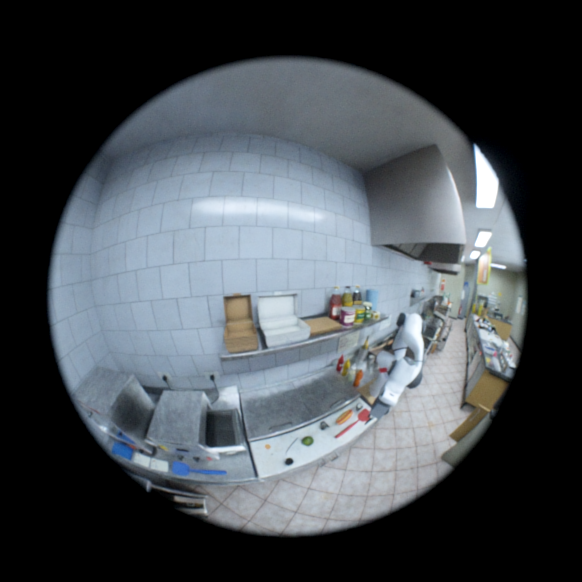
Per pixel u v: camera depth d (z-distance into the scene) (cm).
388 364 68.6
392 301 145.9
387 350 133.4
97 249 25.5
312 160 72.3
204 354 73.6
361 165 79.1
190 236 58.4
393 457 43.3
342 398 77.1
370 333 136.7
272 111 31.1
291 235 80.4
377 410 32.0
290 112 32.4
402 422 83.3
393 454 47.0
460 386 70.4
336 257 96.4
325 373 107.2
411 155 37.7
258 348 60.0
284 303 79.4
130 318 48.4
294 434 54.8
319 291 96.2
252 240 72.5
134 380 34.2
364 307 86.7
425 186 42.7
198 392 53.3
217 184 56.1
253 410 69.1
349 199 91.4
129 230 38.6
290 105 26.3
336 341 114.8
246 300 70.8
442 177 26.1
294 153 66.2
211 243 64.1
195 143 38.6
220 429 48.4
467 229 78.9
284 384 96.1
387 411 30.8
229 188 59.7
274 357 93.4
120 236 35.7
